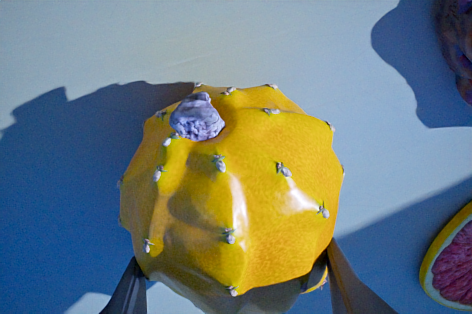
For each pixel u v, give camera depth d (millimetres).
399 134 335
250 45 294
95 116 293
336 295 265
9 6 263
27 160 296
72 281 332
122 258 332
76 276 331
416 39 311
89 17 272
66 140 296
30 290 329
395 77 319
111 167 307
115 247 328
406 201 356
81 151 300
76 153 300
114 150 303
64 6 268
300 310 376
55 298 335
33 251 319
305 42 299
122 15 275
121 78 288
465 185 360
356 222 355
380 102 323
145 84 292
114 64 284
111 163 306
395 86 321
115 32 278
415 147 341
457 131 342
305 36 298
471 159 353
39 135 292
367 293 251
